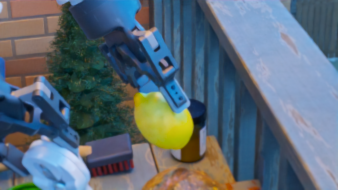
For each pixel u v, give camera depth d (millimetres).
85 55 2079
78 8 859
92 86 2097
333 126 1073
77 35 2040
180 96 865
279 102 1134
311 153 1019
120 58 900
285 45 1294
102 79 2113
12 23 2337
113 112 2126
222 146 1595
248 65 1237
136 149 1424
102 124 2162
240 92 1403
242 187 1309
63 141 782
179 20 2013
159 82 855
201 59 1785
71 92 2083
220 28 1376
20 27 2346
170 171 1217
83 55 2059
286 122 1086
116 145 1356
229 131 1581
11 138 2513
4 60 2391
